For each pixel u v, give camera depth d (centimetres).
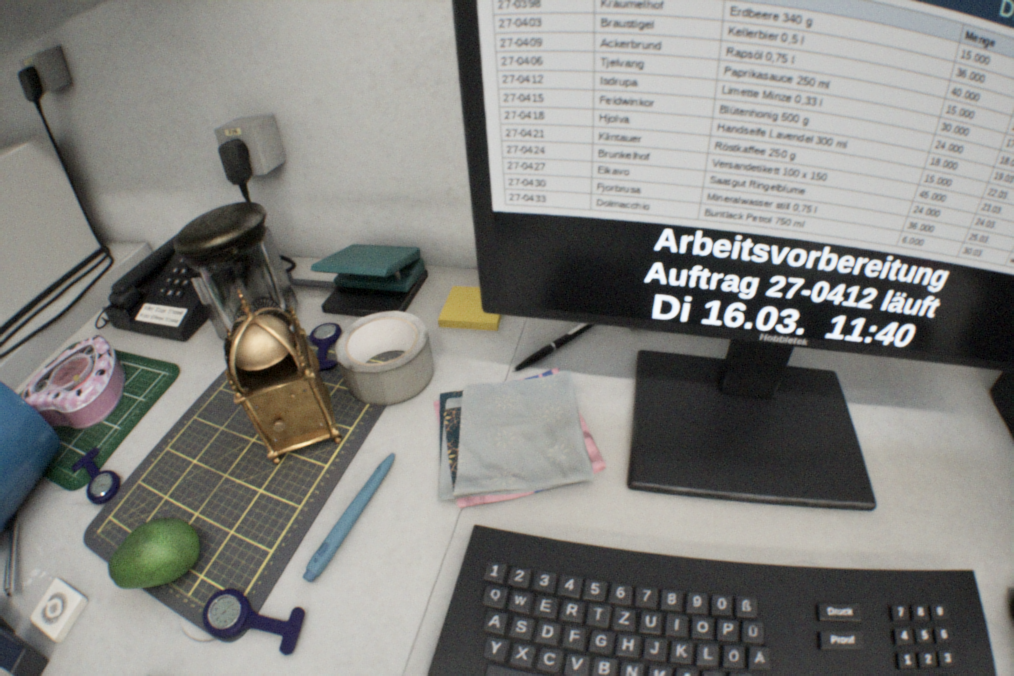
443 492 42.4
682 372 51.2
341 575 36.6
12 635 26.6
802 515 37.7
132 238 87.7
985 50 20.3
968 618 25.9
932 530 33.9
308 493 42.7
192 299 63.9
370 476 44.5
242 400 39.3
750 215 32.6
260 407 41.1
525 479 42.1
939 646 25.1
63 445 47.0
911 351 35.4
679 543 37.3
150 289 69.2
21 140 70.1
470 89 32.0
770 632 29.0
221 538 38.7
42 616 29.8
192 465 45.2
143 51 59.8
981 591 28.4
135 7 55.1
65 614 30.4
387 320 55.3
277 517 40.6
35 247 69.5
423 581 36.2
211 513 40.7
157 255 69.4
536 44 29.0
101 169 77.5
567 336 57.3
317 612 34.0
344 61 56.2
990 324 31.3
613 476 43.1
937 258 29.8
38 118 72.7
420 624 33.5
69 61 62.9
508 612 32.5
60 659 28.0
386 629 33.1
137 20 56.5
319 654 31.3
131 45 59.4
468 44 30.0
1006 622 25.7
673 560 34.3
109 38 59.0
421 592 35.5
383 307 63.3
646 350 54.4
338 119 61.8
